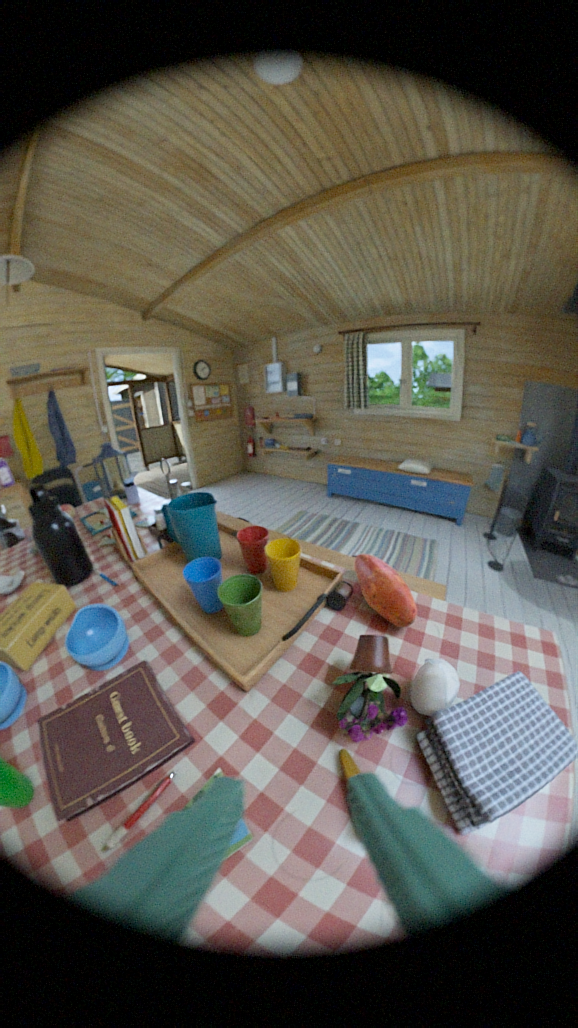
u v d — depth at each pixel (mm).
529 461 1555
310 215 924
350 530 2136
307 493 3054
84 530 826
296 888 74
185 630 388
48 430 1772
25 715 200
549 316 1074
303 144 480
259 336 2897
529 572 1293
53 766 141
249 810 156
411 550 1768
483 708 183
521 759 111
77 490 2036
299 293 1883
